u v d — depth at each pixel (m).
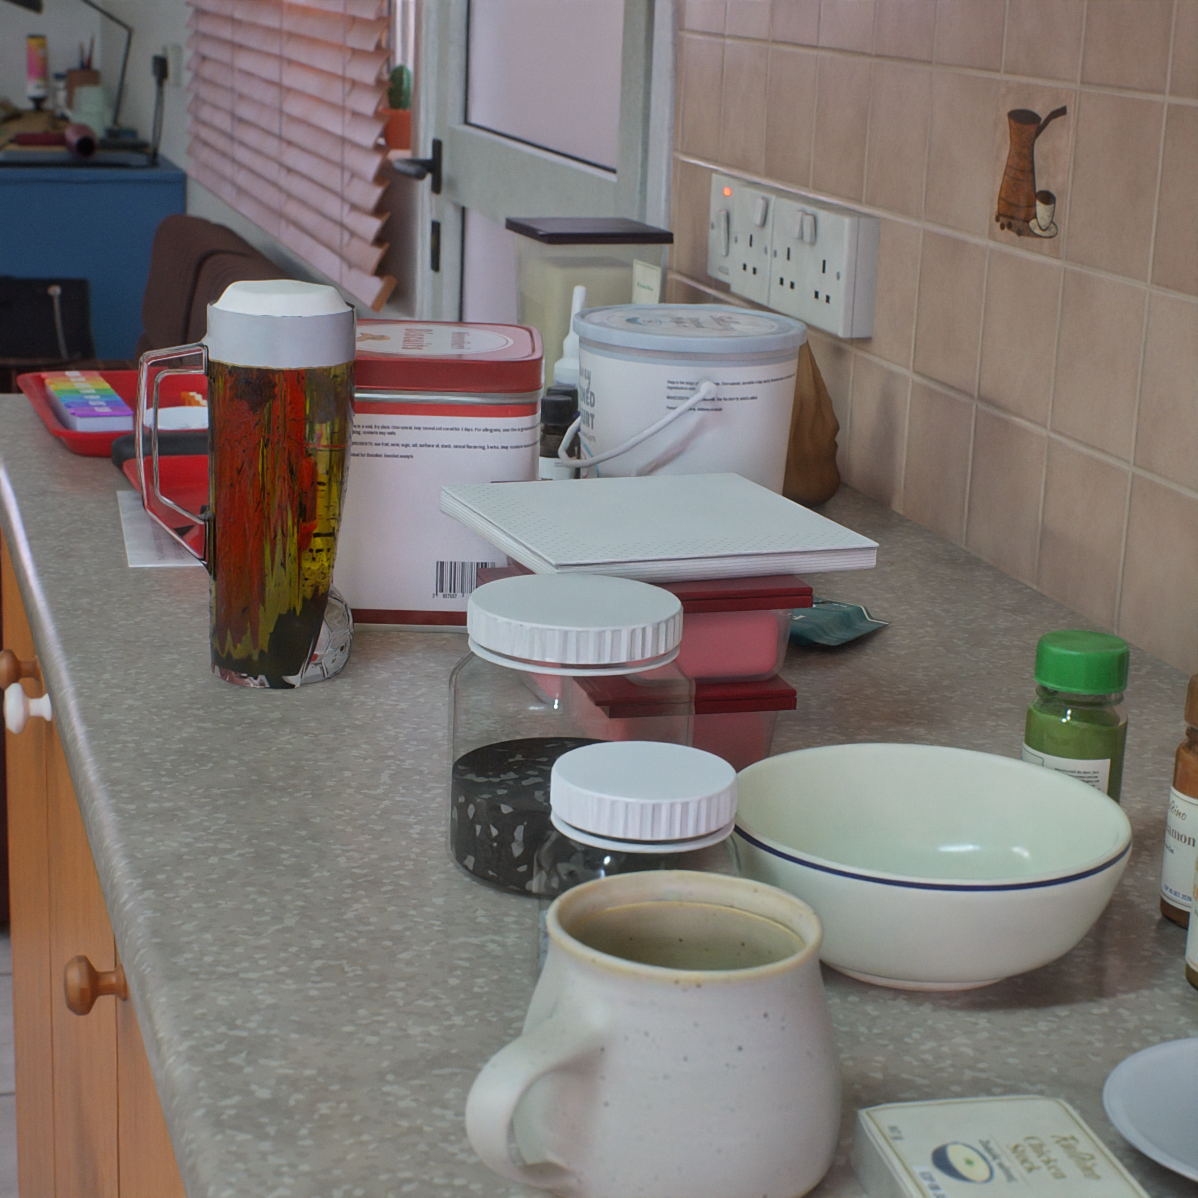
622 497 1.241
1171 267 1.369
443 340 1.418
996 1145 0.763
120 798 1.105
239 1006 0.896
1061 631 1.051
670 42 2.165
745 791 0.984
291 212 3.720
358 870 1.031
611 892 0.813
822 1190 0.779
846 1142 0.812
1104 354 1.446
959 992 0.934
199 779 1.134
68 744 1.204
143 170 5.321
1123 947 0.983
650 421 1.523
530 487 1.256
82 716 1.219
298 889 1.008
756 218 1.899
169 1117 0.840
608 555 1.122
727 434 1.525
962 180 1.621
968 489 1.630
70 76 6.641
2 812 3.187
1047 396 1.517
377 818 1.093
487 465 1.369
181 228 4.093
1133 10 1.398
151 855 1.039
